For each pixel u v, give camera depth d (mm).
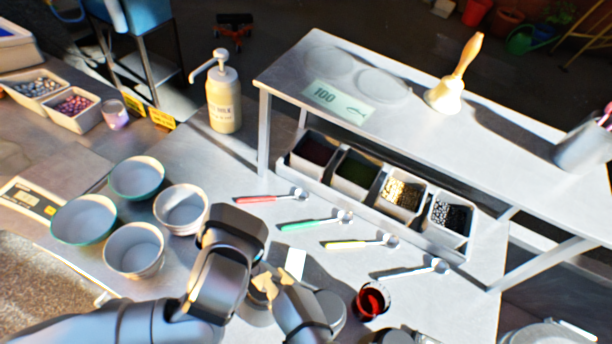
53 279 1431
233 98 886
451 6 3850
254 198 839
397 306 739
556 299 1069
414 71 762
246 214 425
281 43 2897
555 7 3588
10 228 908
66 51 1710
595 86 3309
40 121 1148
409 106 676
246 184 880
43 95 1112
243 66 2602
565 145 613
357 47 789
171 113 2162
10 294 1387
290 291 402
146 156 813
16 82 1155
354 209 856
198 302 302
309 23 3198
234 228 383
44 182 942
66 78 1300
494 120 693
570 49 3768
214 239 362
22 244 1506
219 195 845
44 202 923
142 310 312
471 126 667
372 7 3653
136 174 825
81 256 695
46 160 988
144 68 1922
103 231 730
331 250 798
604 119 589
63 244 705
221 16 2570
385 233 853
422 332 712
